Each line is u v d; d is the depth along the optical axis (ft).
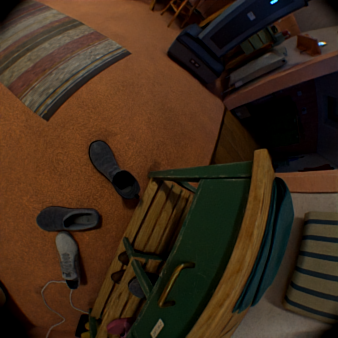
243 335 0.367
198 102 2.701
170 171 1.258
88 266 1.084
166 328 0.278
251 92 2.684
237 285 0.264
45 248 0.789
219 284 0.302
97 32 1.211
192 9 1.964
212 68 2.310
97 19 1.146
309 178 0.827
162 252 1.616
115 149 1.538
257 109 5.867
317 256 0.375
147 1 1.955
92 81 1.313
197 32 1.833
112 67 1.490
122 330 0.541
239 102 3.196
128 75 1.671
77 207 1.167
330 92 2.110
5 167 0.585
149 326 0.322
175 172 1.159
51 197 0.975
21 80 0.599
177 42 1.806
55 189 1.019
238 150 3.775
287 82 1.817
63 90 1.051
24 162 0.772
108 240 1.339
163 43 2.214
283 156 7.603
